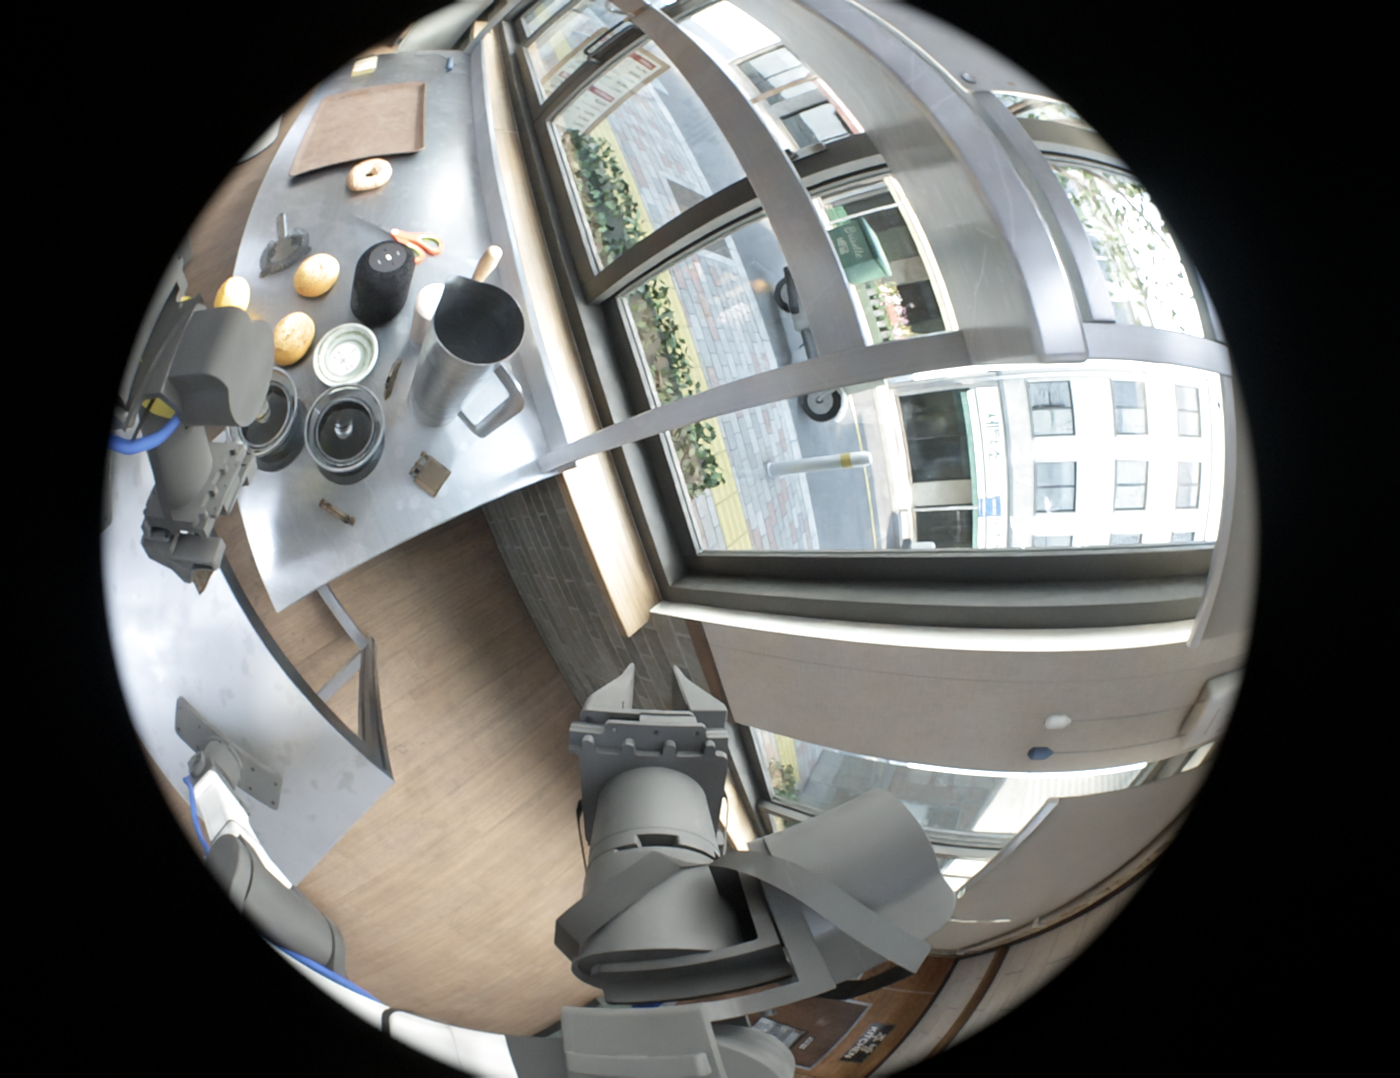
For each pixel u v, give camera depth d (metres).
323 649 0.728
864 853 0.067
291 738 0.203
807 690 0.571
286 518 0.247
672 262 0.502
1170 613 0.126
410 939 0.503
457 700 1.086
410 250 0.254
